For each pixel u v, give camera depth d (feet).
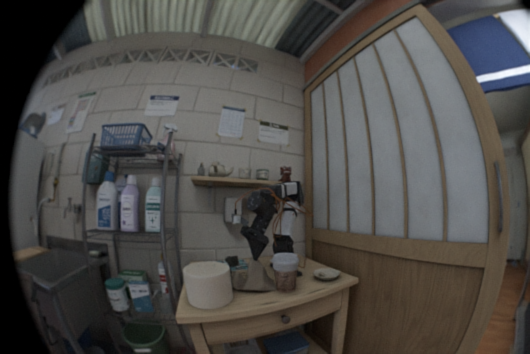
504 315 1.649
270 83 3.444
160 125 2.206
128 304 1.256
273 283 1.886
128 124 1.302
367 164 2.280
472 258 1.006
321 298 1.809
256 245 1.901
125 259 1.765
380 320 1.868
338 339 1.960
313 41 3.439
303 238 3.745
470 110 0.978
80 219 1.181
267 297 1.550
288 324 1.563
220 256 2.789
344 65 2.557
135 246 1.920
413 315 1.474
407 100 1.636
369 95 2.156
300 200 2.690
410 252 1.638
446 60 1.025
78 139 1.040
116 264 1.584
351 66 2.407
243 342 2.441
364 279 2.224
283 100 3.622
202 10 1.761
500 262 0.730
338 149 2.809
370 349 1.887
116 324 1.306
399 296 1.700
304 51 3.835
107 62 1.099
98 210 1.113
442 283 1.263
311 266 2.611
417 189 1.638
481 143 0.926
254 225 1.861
